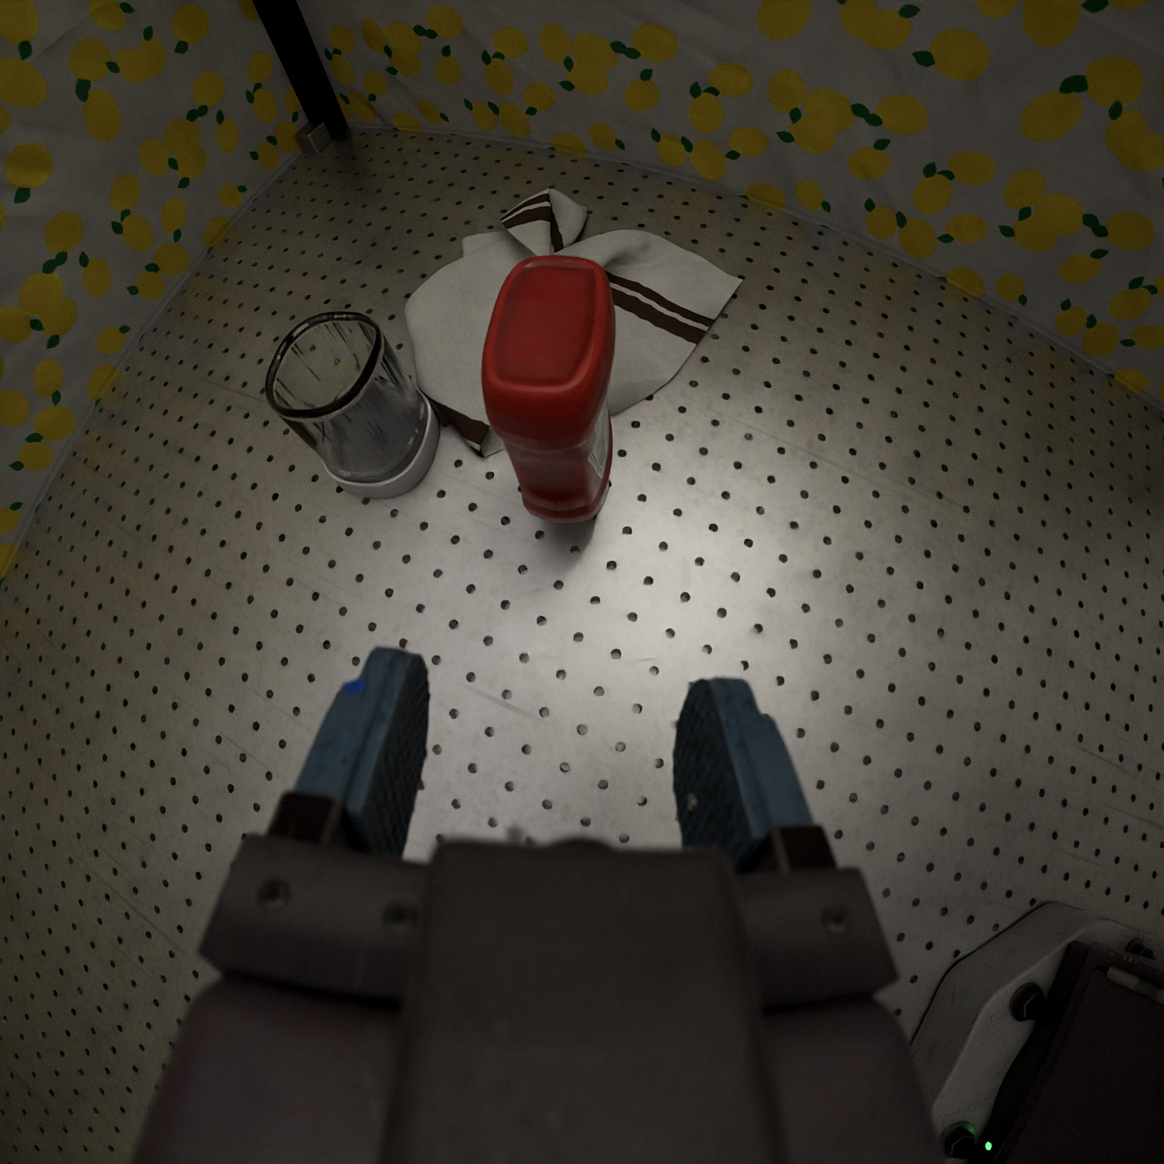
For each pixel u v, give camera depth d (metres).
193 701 0.325
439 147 0.453
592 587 0.335
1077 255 0.296
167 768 0.314
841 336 0.376
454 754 0.313
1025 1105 0.182
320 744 0.087
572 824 0.302
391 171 0.446
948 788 0.295
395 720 0.100
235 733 0.319
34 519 0.369
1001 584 0.325
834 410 0.360
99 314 0.357
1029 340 0.376
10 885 0.290
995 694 0.308
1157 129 0.190
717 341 0.376
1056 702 0.303
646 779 0.307
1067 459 0.347
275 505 0.357
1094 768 0.290
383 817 0.091
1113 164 0.224
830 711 0.311
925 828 0.290
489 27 0.327
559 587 0.348
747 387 0.366
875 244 0.397
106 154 0.288
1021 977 0.222
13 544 0.357
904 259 0.396
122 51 0.249
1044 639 0.314
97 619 0.342
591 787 0.307
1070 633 0.314
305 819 0.073
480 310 0.366
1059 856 0.277
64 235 0.292
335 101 0.439
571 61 0.342
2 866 0.293
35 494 0.365
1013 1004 0.216
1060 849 0.278
